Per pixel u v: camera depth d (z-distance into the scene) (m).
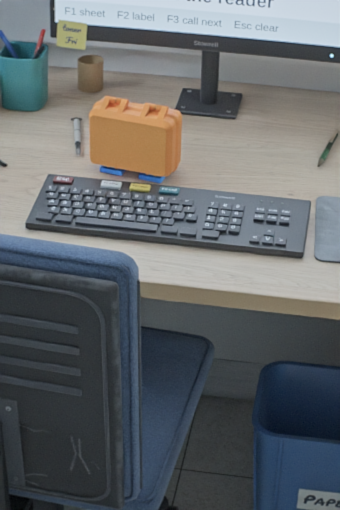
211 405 2.726
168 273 1.798
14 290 1.557
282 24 2.091
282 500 2.229
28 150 2.104
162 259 1.828
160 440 1.922
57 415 1.670
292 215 1.908
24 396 1.663
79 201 1.923
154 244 1.863
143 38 2.146
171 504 2.460
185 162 2.081
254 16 2.091
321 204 1.968
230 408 2.719
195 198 1.942
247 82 2.359
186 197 1.944
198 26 2.117
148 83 2.343
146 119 1.963
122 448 1.689
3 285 1.556
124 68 2.384
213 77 2.225
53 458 1.722
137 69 2.381
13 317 1.580
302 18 2.079
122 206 1.916
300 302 1.755
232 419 2.688
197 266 1.815
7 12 2.324
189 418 1.992
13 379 1.645
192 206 1.923
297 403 2.344
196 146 2.131
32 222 1.881
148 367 2.072
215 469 2.551
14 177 2.024
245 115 2.238
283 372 2.316
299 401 2.341
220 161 2.088
